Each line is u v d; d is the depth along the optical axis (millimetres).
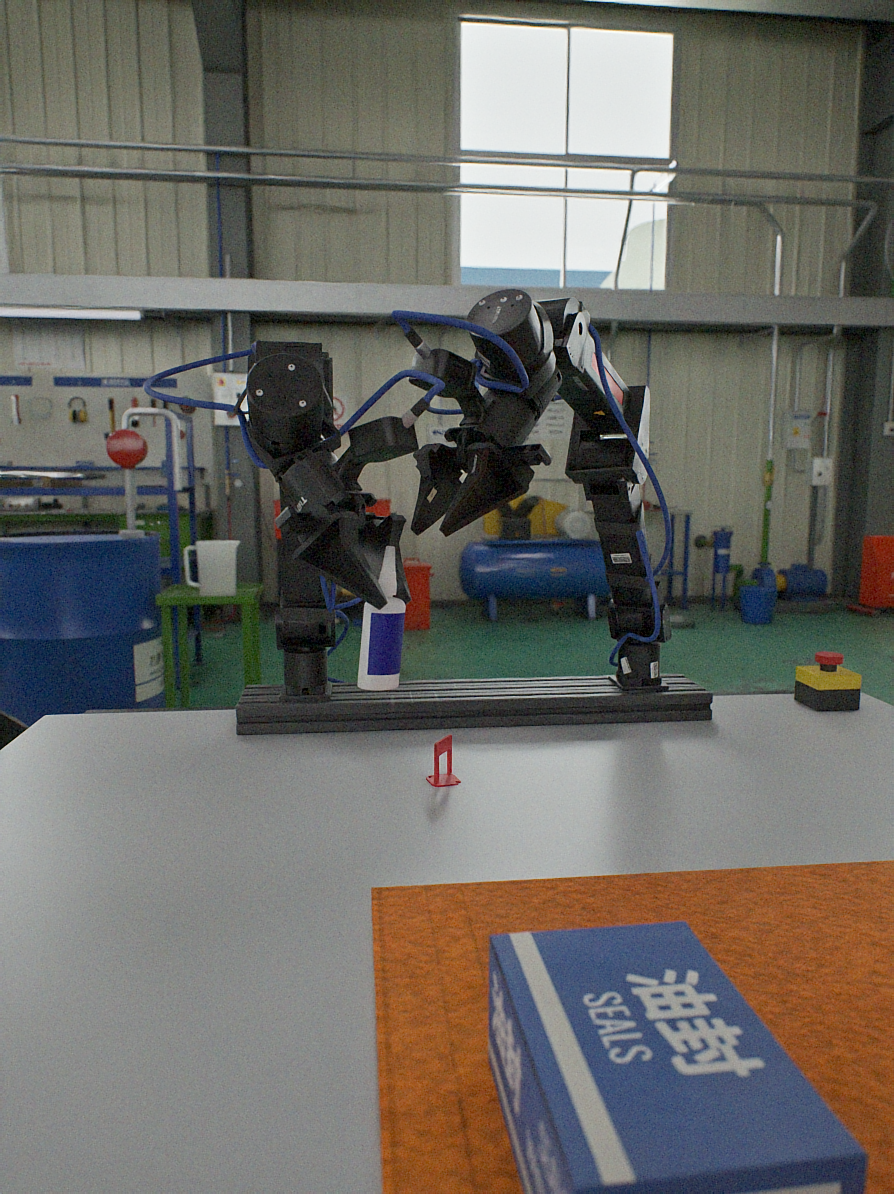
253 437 743
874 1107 467
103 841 811
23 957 617
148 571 2834
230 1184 421
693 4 6085
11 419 6324
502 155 6561
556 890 710
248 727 1138
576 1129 346
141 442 2825
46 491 4140
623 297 6223
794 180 6889
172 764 1026
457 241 6605
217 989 579
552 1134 352
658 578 7214
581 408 985
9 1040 527
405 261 6604
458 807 895
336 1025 542
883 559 6590
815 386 7134
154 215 6338
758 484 7192
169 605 2788
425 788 949
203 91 6253
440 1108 466
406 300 6037
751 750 1082
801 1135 343
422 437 6807
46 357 6364
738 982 582
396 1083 485
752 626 6128
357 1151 441
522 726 1183
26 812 880
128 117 6225
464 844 806
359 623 6097
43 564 2602
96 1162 434
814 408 7160
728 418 7096
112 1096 480
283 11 6254
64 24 6091
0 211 6181
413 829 840
